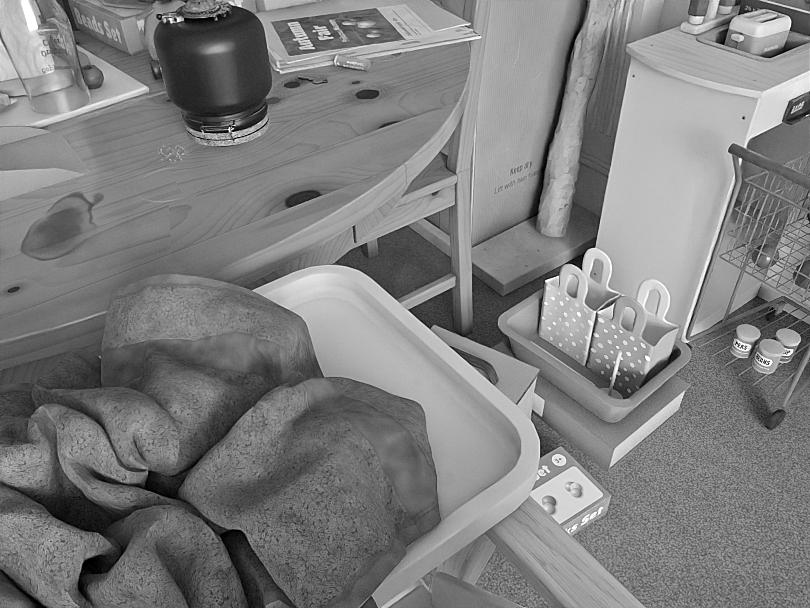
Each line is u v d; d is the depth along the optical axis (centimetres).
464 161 130.5
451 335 136.9
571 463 127.0
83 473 36.0
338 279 57.5
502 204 180.7
